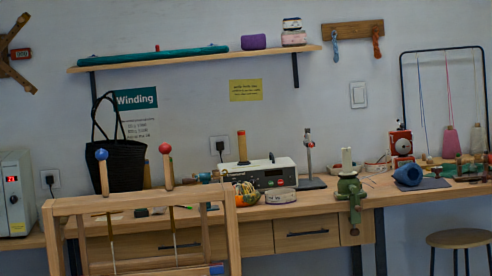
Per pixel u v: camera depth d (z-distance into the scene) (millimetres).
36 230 4063
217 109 4384
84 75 4313
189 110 4373
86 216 3875
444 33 4440
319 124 4434
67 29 4283
